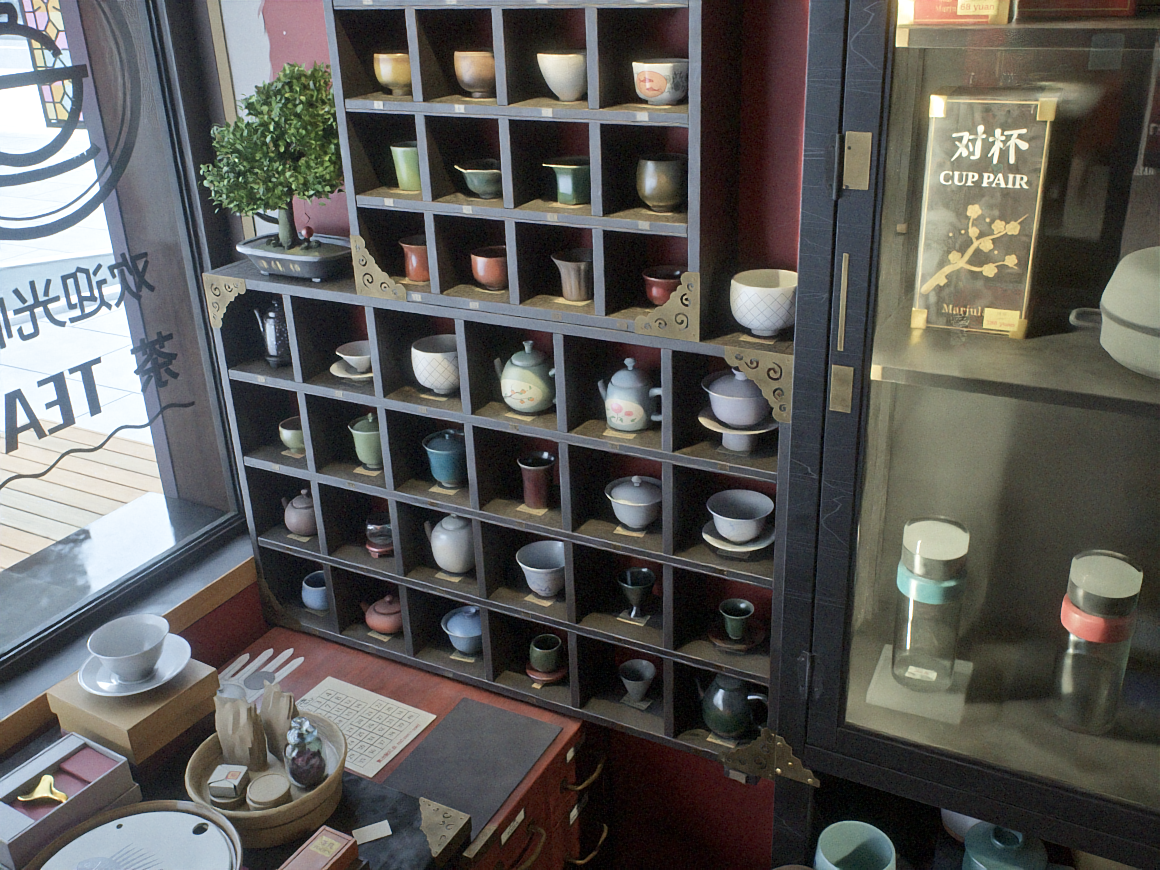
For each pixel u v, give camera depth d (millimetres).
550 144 1399
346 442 1744
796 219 1308
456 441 1604
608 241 1318
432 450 1586
